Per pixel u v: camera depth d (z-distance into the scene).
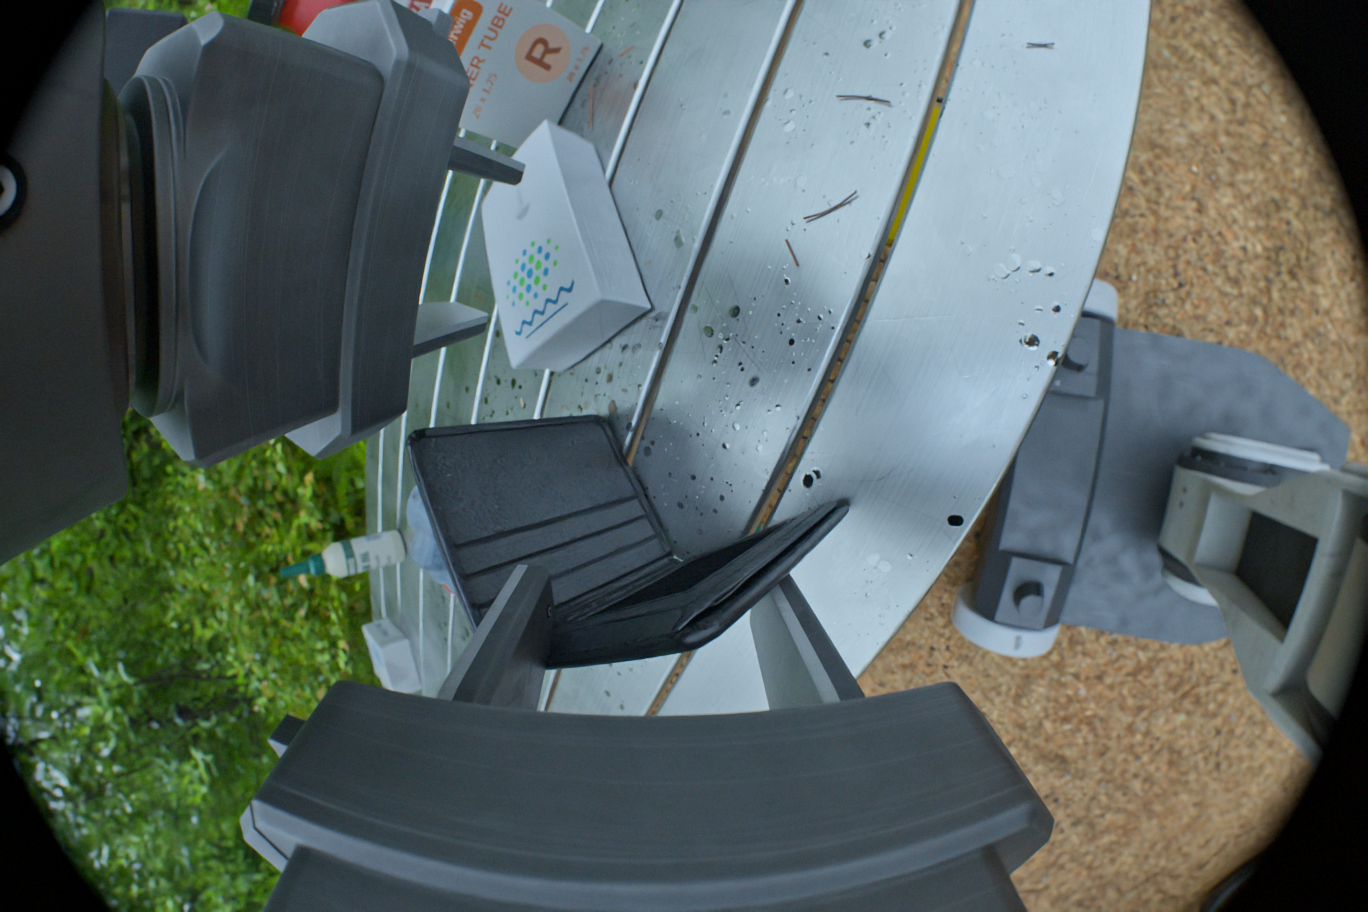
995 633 0.531
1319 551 0.085
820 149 0.142
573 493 0.182
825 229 0.147
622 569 0.180
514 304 0.207
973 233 0.115
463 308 0.161
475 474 0.154
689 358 0.191
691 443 0.195
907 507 0.140
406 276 0.092
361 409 0.095
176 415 0.051
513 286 0.206
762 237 0.163
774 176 0.156
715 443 0.187
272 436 0.072
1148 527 0.396
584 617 0.130
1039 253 0.103
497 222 0.212
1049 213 0.098
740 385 0.177
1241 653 0.140
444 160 0.084
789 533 0.121
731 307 0.175
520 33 0.169
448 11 0.139
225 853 3.118
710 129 0.169
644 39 0.184
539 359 0.217
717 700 0.200
